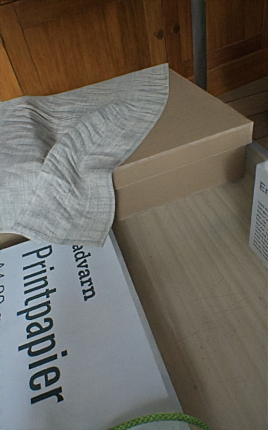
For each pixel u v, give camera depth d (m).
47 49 0.897
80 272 0.330
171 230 0.423
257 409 0.257
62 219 0.380
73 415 0.231
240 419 0.254
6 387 0.254
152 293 0.355
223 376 0.280
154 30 1.008
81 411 0.232
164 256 0.392
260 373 0.277
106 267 0.329
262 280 0.345
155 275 0.373
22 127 0.472
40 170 0.373
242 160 0.461
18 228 0.356
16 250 0.371
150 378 0.241
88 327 0.282
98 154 0.419
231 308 0.327
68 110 0.548
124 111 0.491
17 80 0.898
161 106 0.499
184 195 0.465
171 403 0.226
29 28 0.850
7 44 0.840
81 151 0.421
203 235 0.407
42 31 0.868
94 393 0.240
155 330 0.323
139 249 0.407
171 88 0.549
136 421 0.215
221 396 0.269
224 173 0.464
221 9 1.086
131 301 0.294
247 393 0.267
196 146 0.414
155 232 0.425
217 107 0.467
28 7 0.820
